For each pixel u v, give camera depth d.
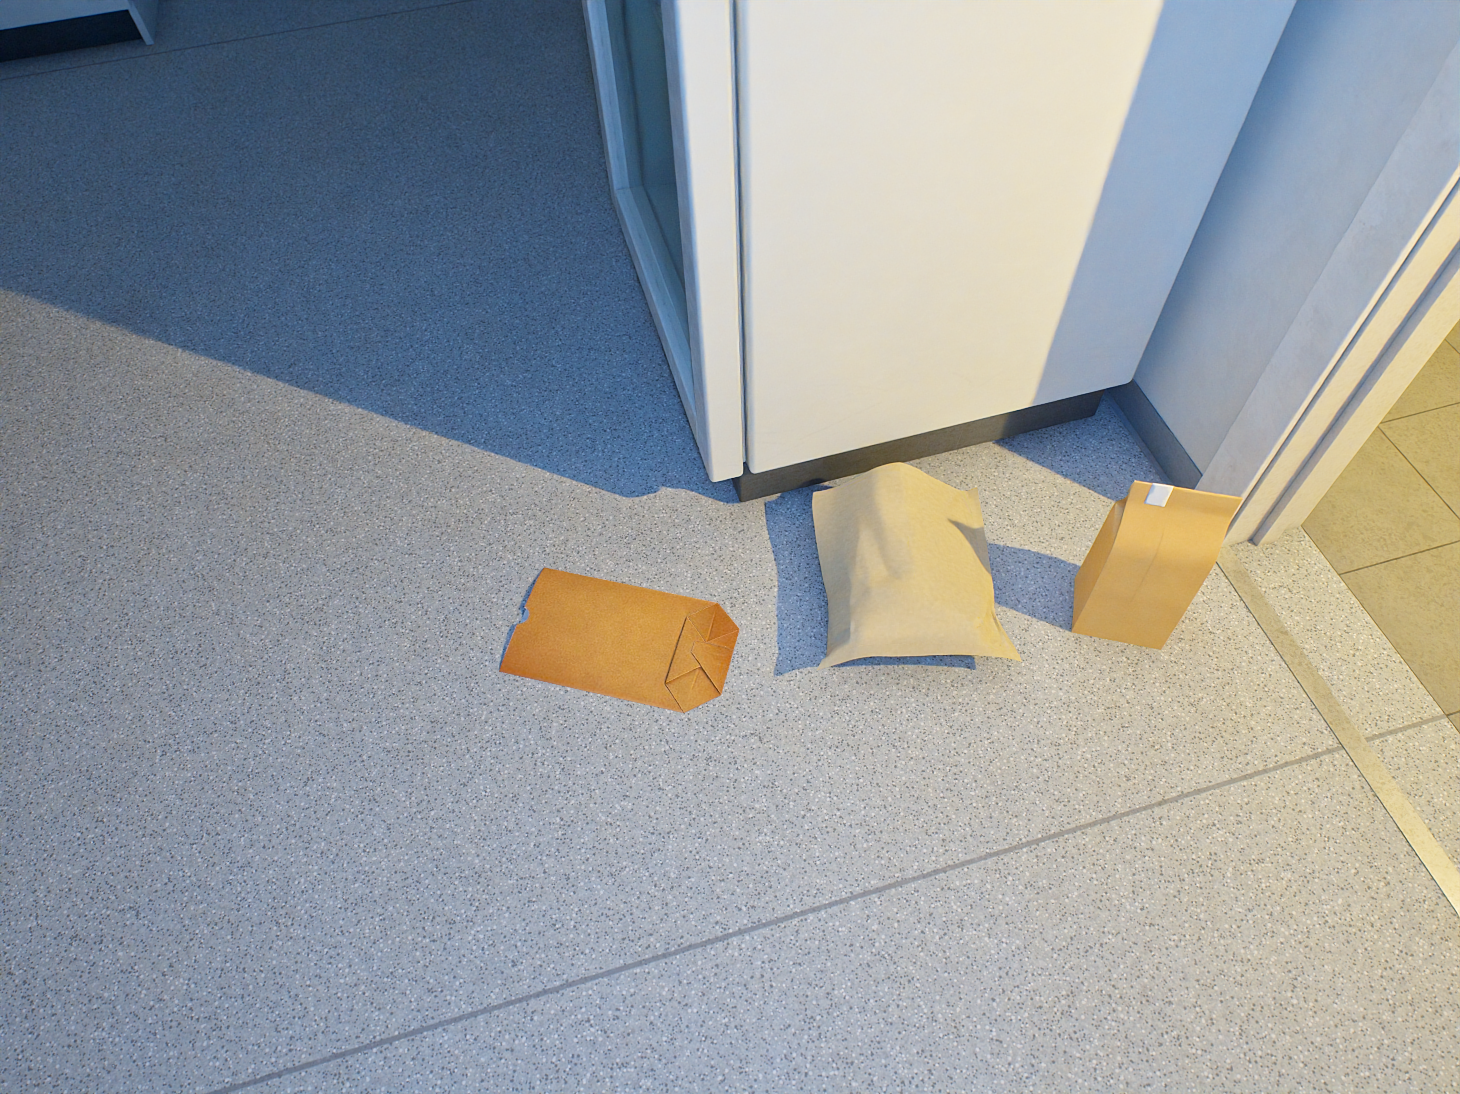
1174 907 1.016
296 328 1.549
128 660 1.218
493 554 1.292
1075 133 0.947
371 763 1.131
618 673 1.184
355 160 1.799
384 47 2.019
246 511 1.345
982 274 1.065
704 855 1.060
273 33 2.063
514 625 1.230
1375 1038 0.942
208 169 1.796
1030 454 1.361
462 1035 0.967
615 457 1.380
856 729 1.138
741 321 1.039
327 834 1.085
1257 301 1.087
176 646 1.227
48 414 1.459
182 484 1.375
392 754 1.137
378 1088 0.943
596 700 1.168
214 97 1.931
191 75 1.979
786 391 1.127
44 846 1.087
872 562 1.158
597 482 1.356
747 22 0.770
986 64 0.859
